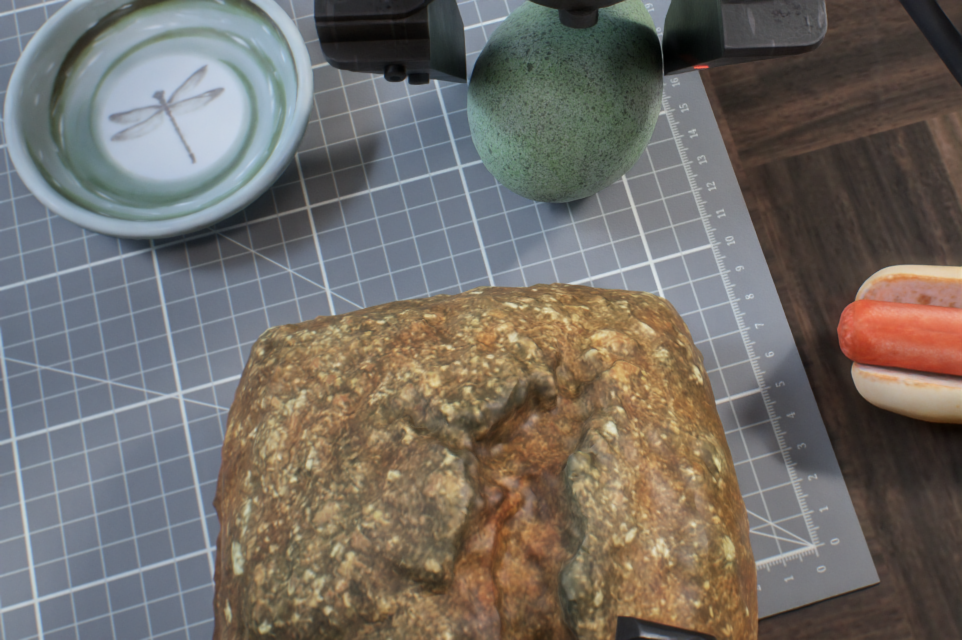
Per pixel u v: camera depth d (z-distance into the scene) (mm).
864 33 582
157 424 521
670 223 549
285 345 472
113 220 526
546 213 551
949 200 555
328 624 417
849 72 576
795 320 537
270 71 560
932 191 556
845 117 568
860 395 527
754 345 531
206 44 567
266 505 441
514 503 427
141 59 566
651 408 452
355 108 568
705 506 444
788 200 555
